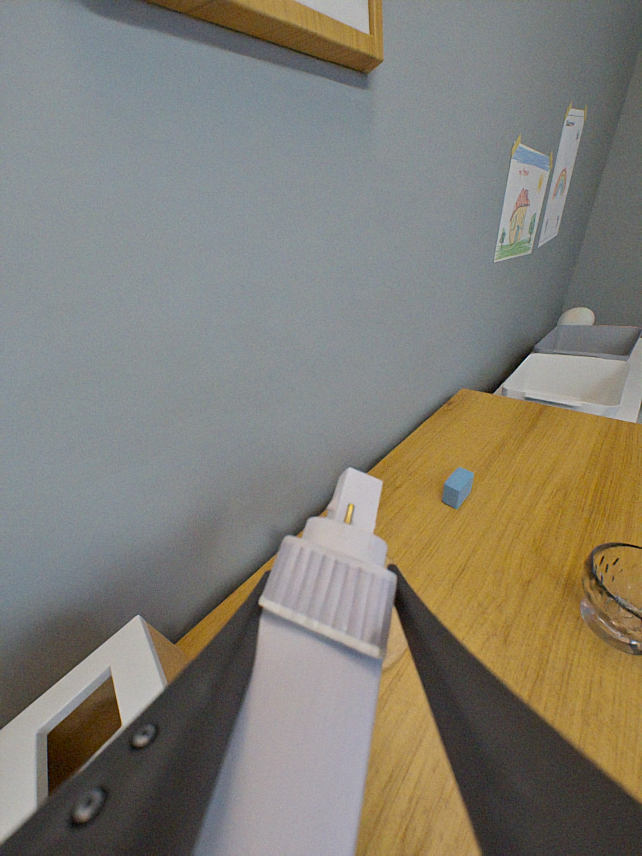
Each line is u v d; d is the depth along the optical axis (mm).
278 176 244
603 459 406
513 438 479
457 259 505
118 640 187
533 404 555
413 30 293
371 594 66
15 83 141
